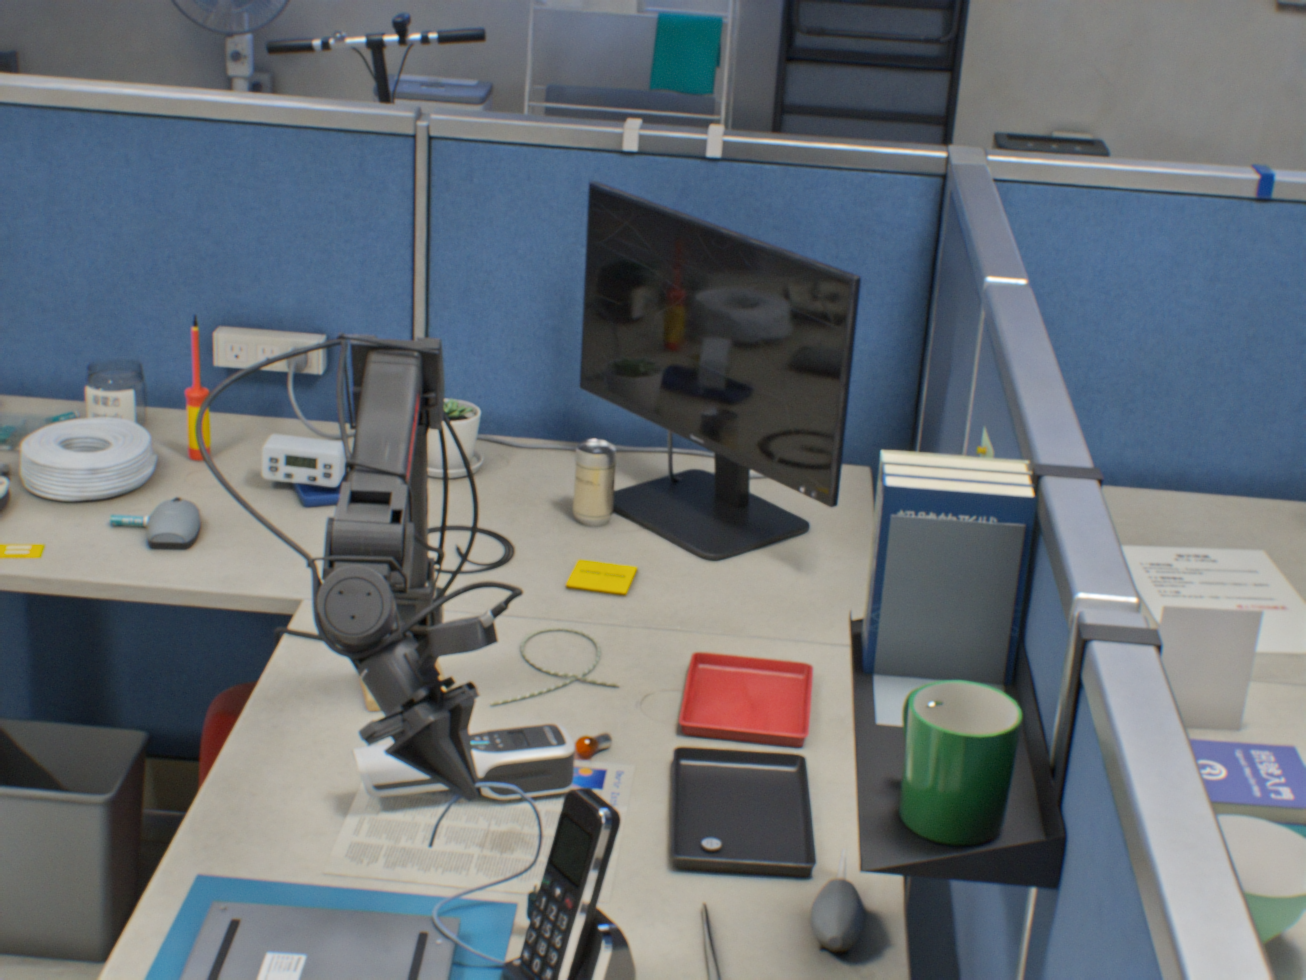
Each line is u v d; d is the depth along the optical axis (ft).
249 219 9.287
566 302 9.330
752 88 20.509
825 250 9.142
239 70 19.796
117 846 9.320
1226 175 8.872
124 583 7.843
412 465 6.504
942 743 4.658
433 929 5.748
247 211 9.272
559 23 20.396
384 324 9.439
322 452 8.651
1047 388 6.074
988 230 7.738
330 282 9.377
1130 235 9.013
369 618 5.402
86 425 8.837
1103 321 9.177
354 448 5.887
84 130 9.180
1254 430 9.328
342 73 20.761
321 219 9.261
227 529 8.354
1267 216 8.935
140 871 10.214
